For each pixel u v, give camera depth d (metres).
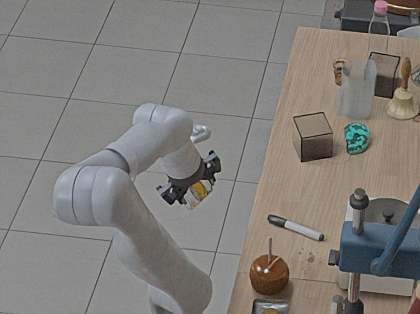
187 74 4.345
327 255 2.502
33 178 3.885
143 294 3.537
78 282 3.558
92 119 4.124
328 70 2.982
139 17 4.595
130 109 4.177
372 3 3.506
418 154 2.761
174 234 3.731
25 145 4.003
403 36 3.299
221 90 4.286
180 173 2.195
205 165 2.292
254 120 4.171
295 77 2.953
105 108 4.173
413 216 1.790
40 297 3.505
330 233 2.551
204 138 2.239
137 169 1.921
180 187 2.296
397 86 2.949
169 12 4.632
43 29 4.501
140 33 4.517
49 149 3.996
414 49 3.070
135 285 3.562
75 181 1.754
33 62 4.346
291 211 2.595
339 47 3.058
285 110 2.854
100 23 4.551
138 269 1.942
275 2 4.725
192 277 2.078
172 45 4.472
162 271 1.974
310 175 2.686
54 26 4.519
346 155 2.744
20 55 4.373
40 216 3.757
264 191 2.637
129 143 1.915
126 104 4.198
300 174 2.686
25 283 3.543
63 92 4.226
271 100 4.260
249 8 4.684
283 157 2.726
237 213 3.818
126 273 3.596
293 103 2.876
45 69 4.319
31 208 3.781
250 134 4.113
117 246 1.908
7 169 3.910
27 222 3.734
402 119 2.849
